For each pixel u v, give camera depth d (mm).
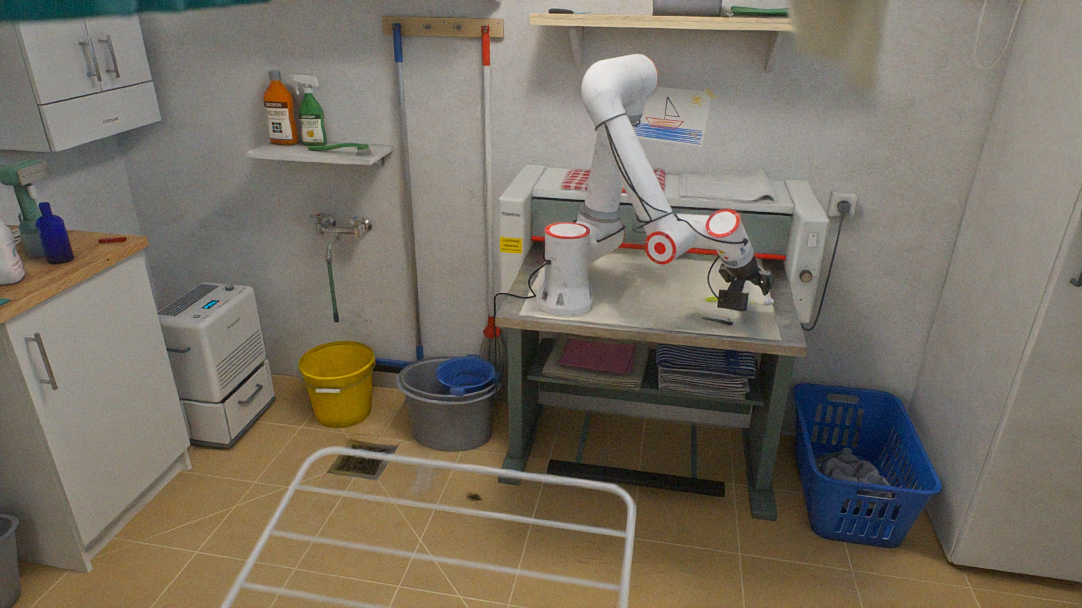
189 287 3035
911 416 2563
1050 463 1920
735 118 2306
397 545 2229
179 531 2278
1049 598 2059
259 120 2639
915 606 2030
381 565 2155
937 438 2318
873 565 2168
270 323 3032
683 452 2661
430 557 947
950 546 2150
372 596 2050
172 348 2479
